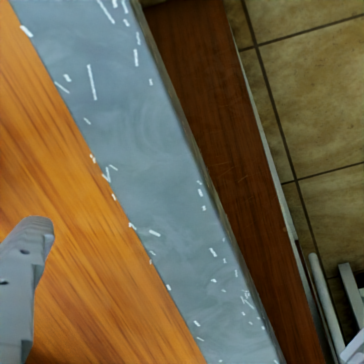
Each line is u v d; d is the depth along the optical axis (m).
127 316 0.326
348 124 1.367
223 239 0.298
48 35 0.228
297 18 1.207
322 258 1.613
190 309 0.326
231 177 0.850
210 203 0.284
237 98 0.946
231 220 0.803
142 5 1.163
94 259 0.299
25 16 0.223
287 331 0.689
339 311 1.748
